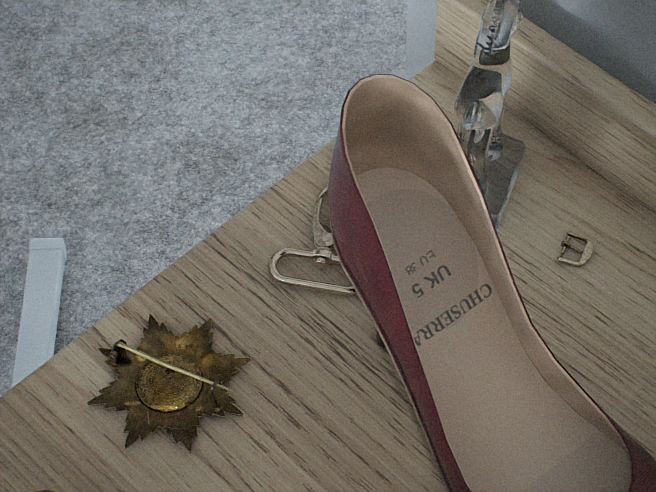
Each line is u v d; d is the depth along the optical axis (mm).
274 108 1817
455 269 612
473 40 739
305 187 728
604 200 721
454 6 734
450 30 749
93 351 675
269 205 722
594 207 719
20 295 1662
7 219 1724
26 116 1815
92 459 643
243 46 1878
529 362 623
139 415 653
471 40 741
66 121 1810
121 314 686
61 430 652
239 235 712
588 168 733
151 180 1755
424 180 615
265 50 1873
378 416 653
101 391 659
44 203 1737
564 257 702
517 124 750
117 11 1917
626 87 696
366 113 581
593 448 627
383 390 661
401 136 599
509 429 617
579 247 705
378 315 590
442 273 609
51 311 1609
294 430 650
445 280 610
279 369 668
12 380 1555
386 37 1884
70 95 1834
